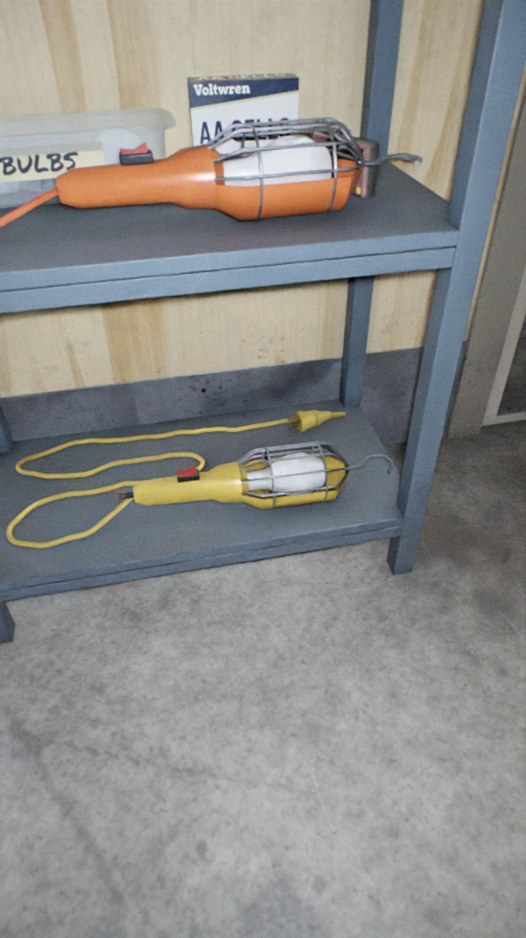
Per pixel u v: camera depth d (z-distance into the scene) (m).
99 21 0.646
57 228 0.586
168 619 0.830
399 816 0.633
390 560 0.881
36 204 0.552
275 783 0.661
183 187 0.543
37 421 0.941
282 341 0.938
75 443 0.939
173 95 0.702
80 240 0.559
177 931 0.561
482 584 0.864
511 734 0.697
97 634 0.814
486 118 0.499
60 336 0.862
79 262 0.517
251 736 0.702
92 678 0.763
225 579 0.882
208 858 0.607
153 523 0.805
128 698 0.741
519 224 0.878
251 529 0.793
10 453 0.929
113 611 0.842
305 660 0.776
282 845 0.614
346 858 0.604
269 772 0.670
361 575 0.882
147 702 0.737
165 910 0.574
